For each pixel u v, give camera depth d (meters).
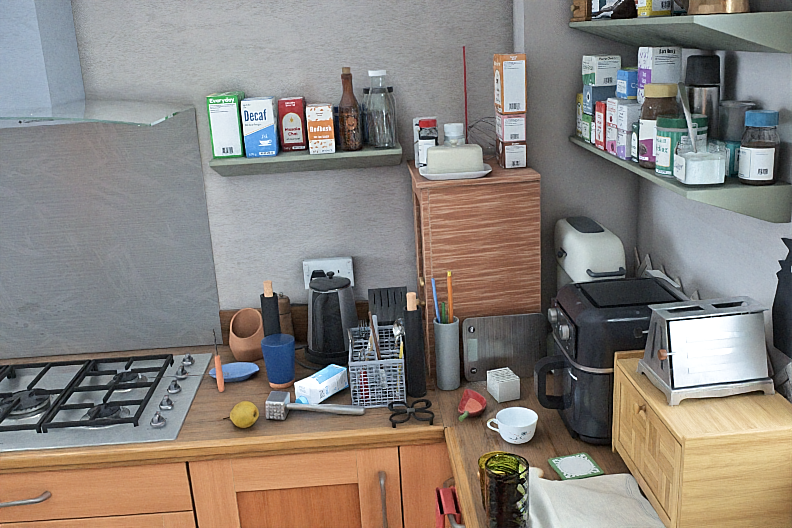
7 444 1.837
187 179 2.249
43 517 1.852
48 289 2.317
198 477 1.843
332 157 2.058
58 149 2.204
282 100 2.100
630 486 1.526
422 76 2.208
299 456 1.842
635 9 1.689
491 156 2.241
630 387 1.523
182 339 2.384
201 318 2.369
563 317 1.717
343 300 2.175
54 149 2.203
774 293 1.477
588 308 1.647
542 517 1.425
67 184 2.233
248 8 2.131
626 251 2.234
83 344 2.372
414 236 2.337
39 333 2.354
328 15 2.147
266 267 2.339
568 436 1.743
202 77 2.175
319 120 2.038
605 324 1.607
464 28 2.177
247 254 2.325
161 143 2.216
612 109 1.769
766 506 1.308
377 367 1.969
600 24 1.785
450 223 1.959
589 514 1.448
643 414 1.466
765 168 1.374
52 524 1.858
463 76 2.214
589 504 1.471
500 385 1.905
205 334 2.384
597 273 1.862
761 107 1.476
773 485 1.297
